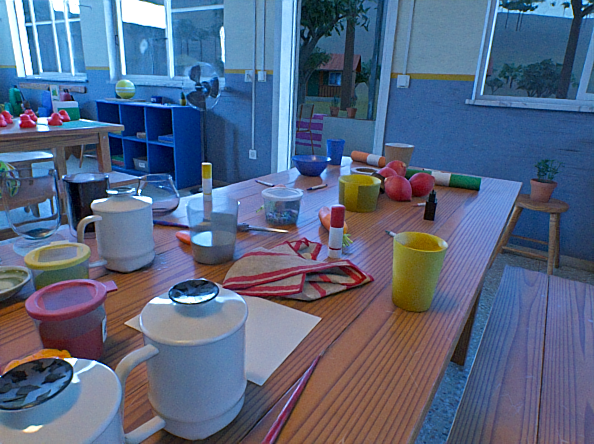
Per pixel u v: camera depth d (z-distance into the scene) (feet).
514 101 8.442
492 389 2.709
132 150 14.162
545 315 3.662
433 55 8.784
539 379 2.822
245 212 3.142
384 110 9.654
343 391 1.336
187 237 2.448
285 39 10.858
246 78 11.633
